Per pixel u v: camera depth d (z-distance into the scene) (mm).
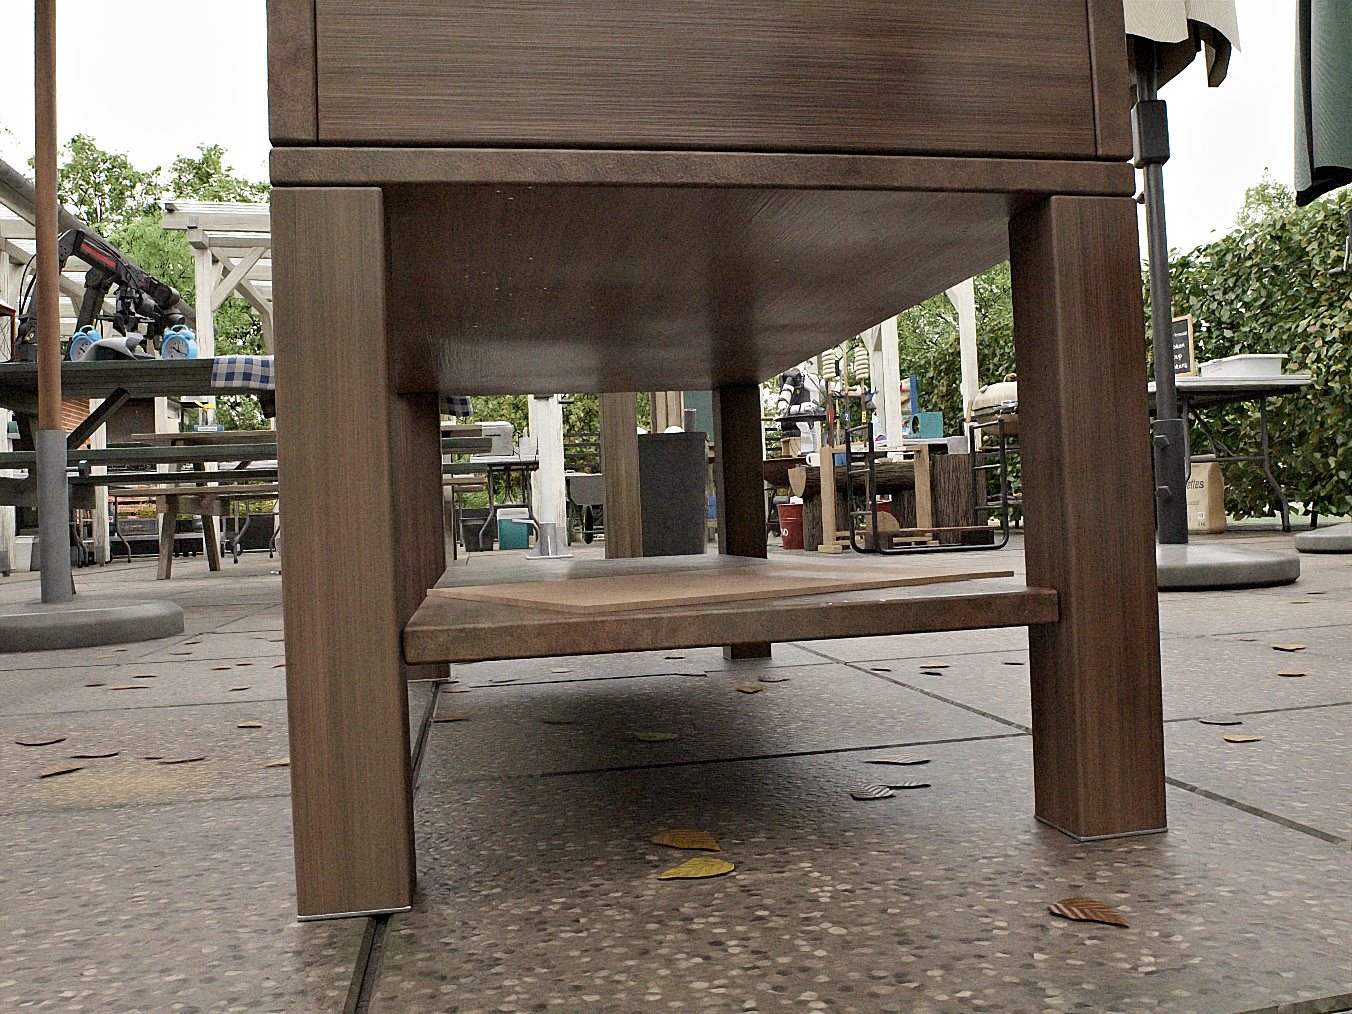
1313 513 5838
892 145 603
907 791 746
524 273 765
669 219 643
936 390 9814
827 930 502
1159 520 2448
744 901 545
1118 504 622
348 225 550
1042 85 620
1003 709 1033
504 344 1061
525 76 568
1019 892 538
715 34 586
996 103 614
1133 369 625
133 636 2112
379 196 554
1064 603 623
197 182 27635
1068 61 623
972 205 638
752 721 1029
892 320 8683
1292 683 1090
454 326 954
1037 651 656
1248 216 35645
